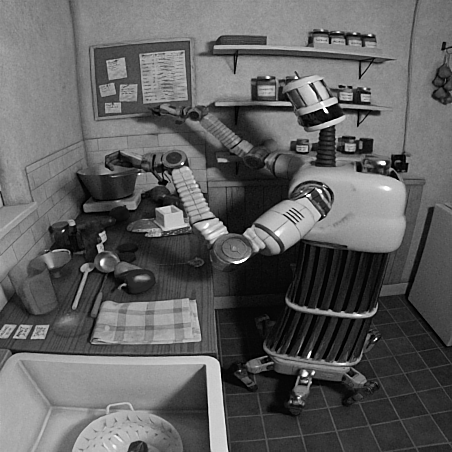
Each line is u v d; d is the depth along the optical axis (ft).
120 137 5.450
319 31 4.494
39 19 3.426
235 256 2.708
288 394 5.041
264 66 5.037
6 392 2.023
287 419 4.549
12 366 2.184
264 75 5.116
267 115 5.464
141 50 4.737
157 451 2.225
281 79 5.162
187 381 2.438
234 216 6.321
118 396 2.513
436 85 5.143
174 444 2.196
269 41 4.818
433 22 4.695
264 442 4.159
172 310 2.870
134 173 5.004
